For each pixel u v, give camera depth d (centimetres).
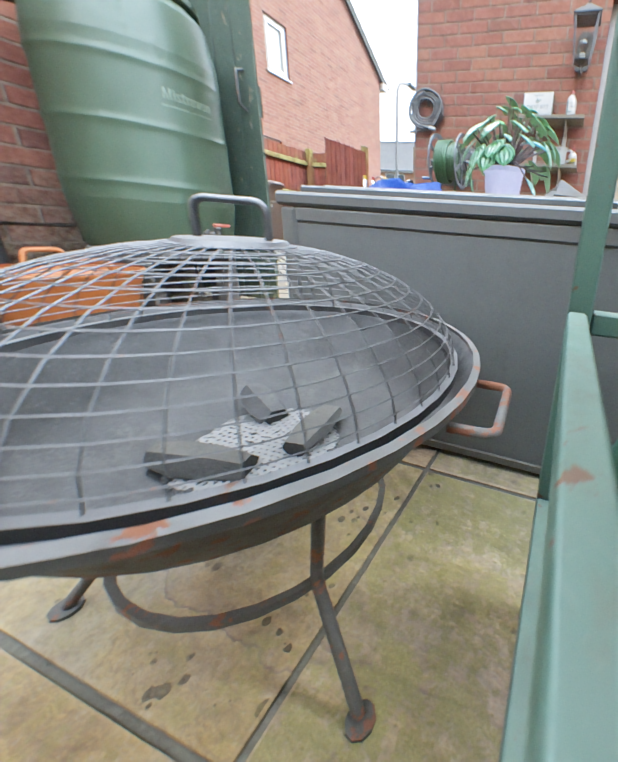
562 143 242.0
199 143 138.6
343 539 54.3
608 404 62.6
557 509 9.4
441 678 38.4
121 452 38.1
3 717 33.0
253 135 172.3
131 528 15.6
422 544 54.6
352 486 25.1
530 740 5.8
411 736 33.8
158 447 37.4
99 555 14.8
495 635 43.0
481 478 70.3
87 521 16.6
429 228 62.9
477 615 45.1
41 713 33.5
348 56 911.9
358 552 52.4
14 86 128.9
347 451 23.2
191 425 45.4
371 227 66.6
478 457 74.0
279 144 611.2
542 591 8.4
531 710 6.4
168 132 129.0
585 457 11.5
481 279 63.1
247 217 186.6
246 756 32.1
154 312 51.3
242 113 170.4
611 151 30.4
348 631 42.2
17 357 37.4
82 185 123.8
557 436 13.7
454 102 256.4
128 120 121.1
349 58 916.7
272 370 57.6
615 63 28.6
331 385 56.7
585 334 26.8
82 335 43.6
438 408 39.3
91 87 115.4
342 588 47.0
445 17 243.1
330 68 857.7
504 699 37.1
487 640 42.4
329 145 551.2
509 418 69.4
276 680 37.2
